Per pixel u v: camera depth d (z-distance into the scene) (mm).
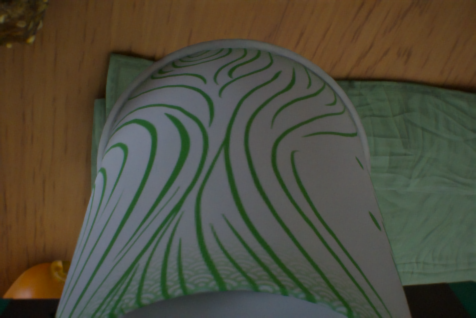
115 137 142
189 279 68
